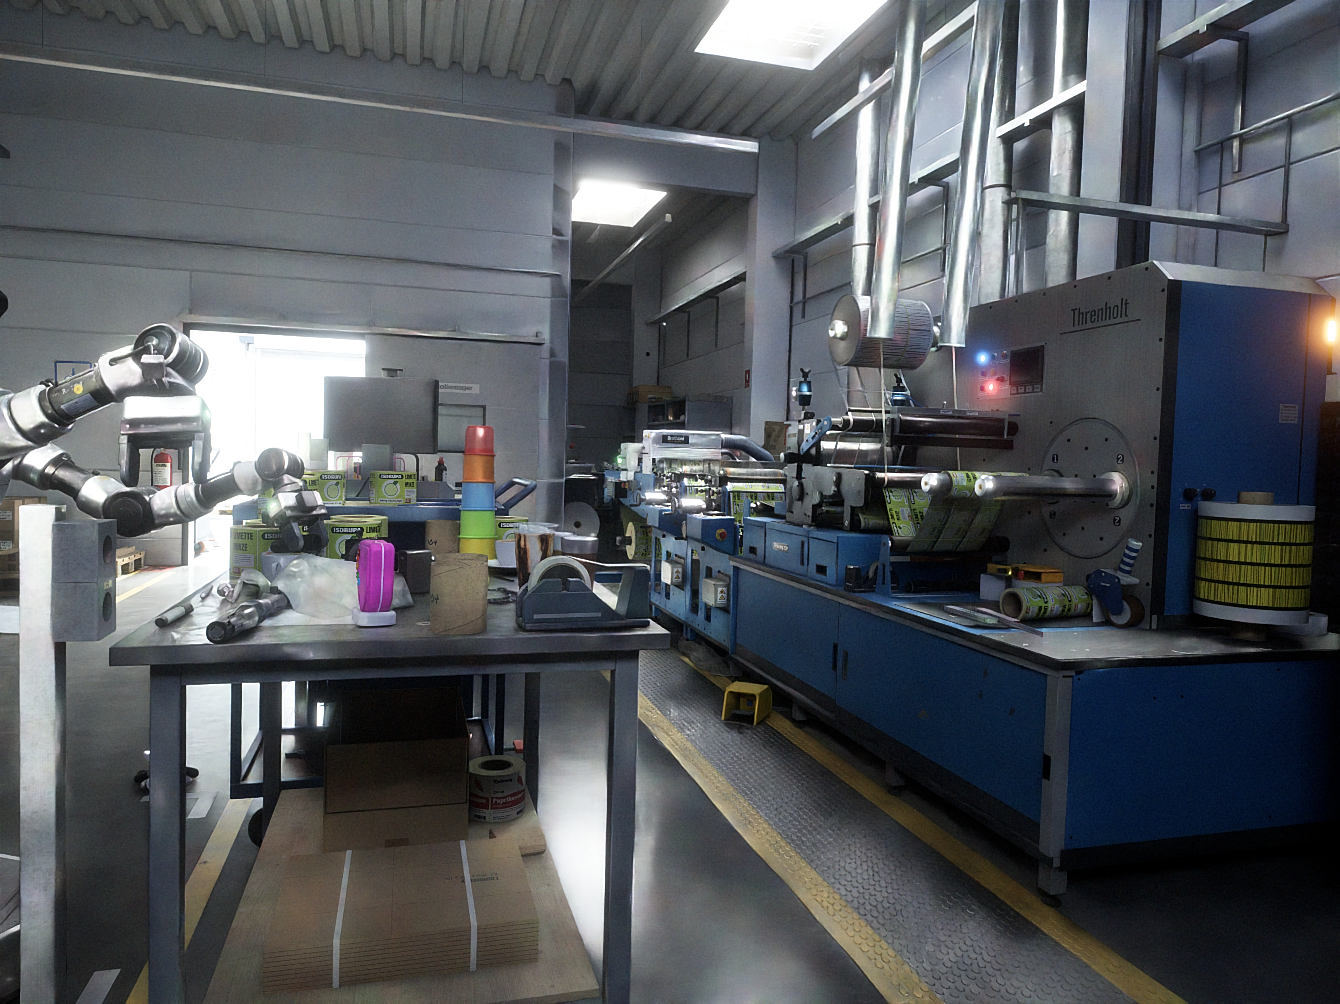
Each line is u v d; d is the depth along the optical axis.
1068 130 5.947
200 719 3.694
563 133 9.184
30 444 1.198
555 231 9.211
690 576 5.391
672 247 15.587
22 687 1.135
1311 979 2.016
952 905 2.299
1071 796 2.290
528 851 1.975
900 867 2.508
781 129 10.229
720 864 2.504
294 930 1.518
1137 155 5.168
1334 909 2.346
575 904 2.257
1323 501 2.845
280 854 1.978
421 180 8.830
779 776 3.208
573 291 17.102
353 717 2.350
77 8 7.968
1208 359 2.759
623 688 1.464
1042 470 3.232
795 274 10.600
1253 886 2.464
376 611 1.420
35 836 1.147
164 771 1.284
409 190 8.804
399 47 8.578
